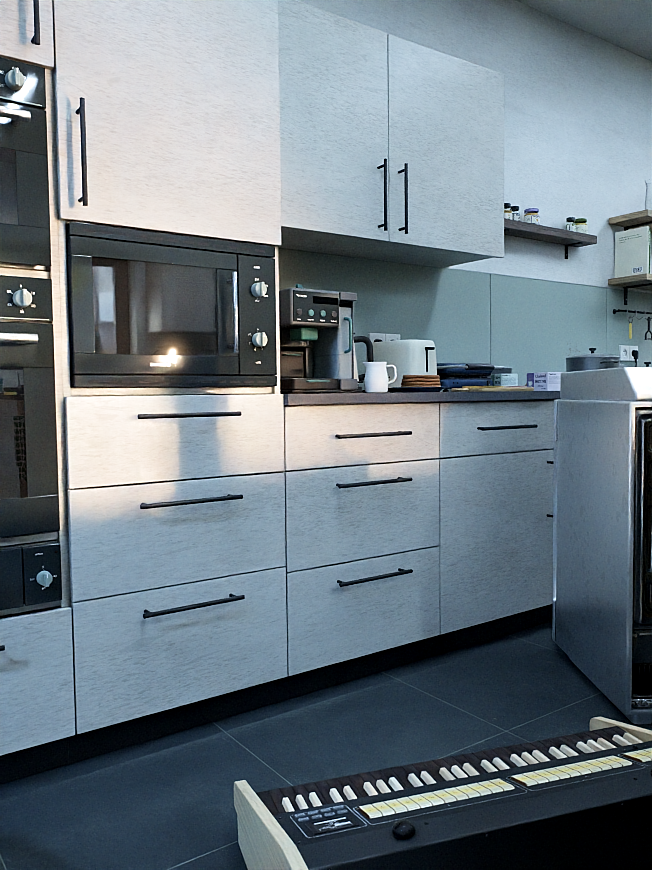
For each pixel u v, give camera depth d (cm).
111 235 175.1
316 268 281.1
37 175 164.9
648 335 413.1
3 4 159.4
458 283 325.2
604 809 123.7
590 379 222.4
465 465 247.9
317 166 238.2
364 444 222.4
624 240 385.6
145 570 183.6
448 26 316.5
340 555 218.8
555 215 363.0
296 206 234.2
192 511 190.3
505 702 214.8
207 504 192.7
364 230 250.4
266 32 197.1
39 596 168.9
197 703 201.2
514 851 118.7
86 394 176.4
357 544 222.4
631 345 403.9
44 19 164.4
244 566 200.0
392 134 255.8
